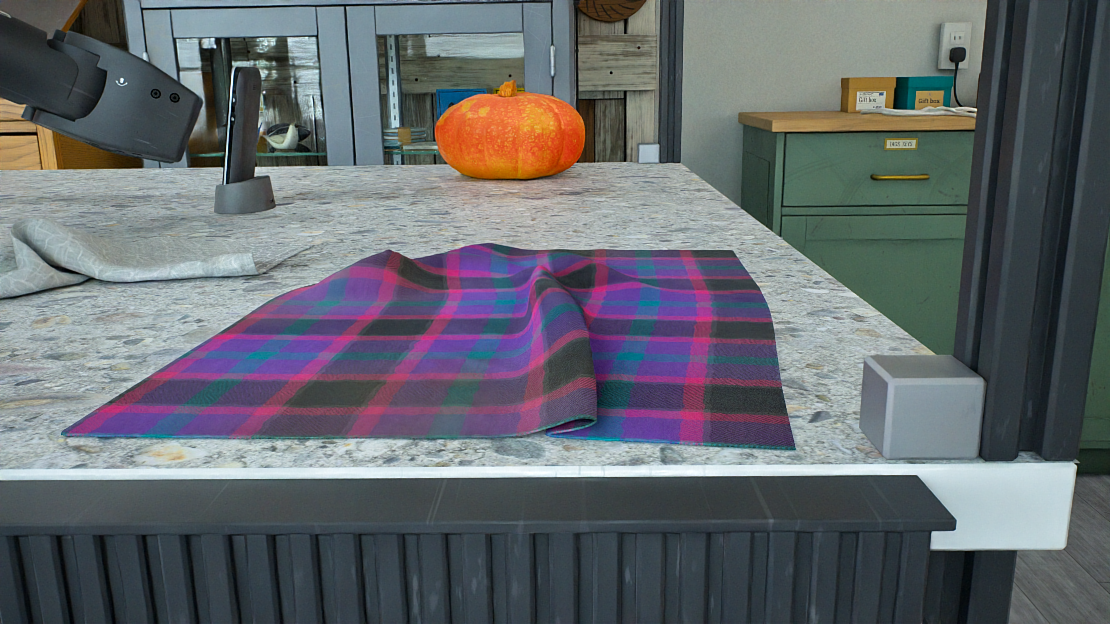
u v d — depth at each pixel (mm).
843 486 276
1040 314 279
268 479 287
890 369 289
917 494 270
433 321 456
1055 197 270
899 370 288
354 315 471
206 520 261
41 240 547
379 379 369
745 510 262
